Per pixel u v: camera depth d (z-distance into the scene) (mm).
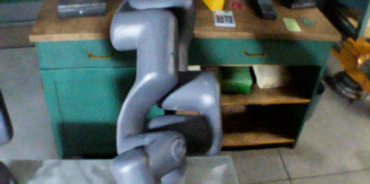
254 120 2510
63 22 1724
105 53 1750
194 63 1855
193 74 833
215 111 805
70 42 1684
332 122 2681
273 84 2221
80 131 2065
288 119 2481
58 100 1901
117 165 612
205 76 831
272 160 2353
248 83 2109
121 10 784
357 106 2857
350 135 2580
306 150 2439
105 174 1055
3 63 2973
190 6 839
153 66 704
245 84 2117
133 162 606
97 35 1667
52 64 1748
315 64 1956
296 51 1883
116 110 1996
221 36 1756
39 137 2355
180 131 784
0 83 2760
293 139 2388
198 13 1879
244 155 2374
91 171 1058
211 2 1891
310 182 2221
